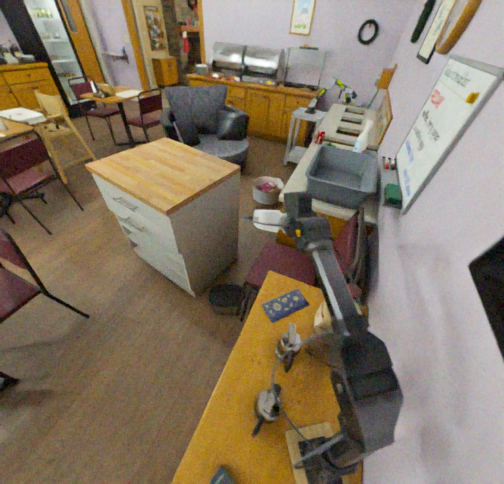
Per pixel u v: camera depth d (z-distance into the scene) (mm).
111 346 1513
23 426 1202
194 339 1577
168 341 1557
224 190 1454
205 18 4011
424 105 1050
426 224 676
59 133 2647
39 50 3782
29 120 2355
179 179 1322
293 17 3535
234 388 672
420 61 1487
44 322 1602
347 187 1162
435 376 439
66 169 3124
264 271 1295
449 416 380
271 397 556
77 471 1097
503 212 414
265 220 574
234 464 557
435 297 520
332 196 1256
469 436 335
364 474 556
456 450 348
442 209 618
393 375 329
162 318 1672
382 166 1141
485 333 367
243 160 3147
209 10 3914
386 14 3146
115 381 1372
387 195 915
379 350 336
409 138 1104
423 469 394
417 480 399
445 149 690
